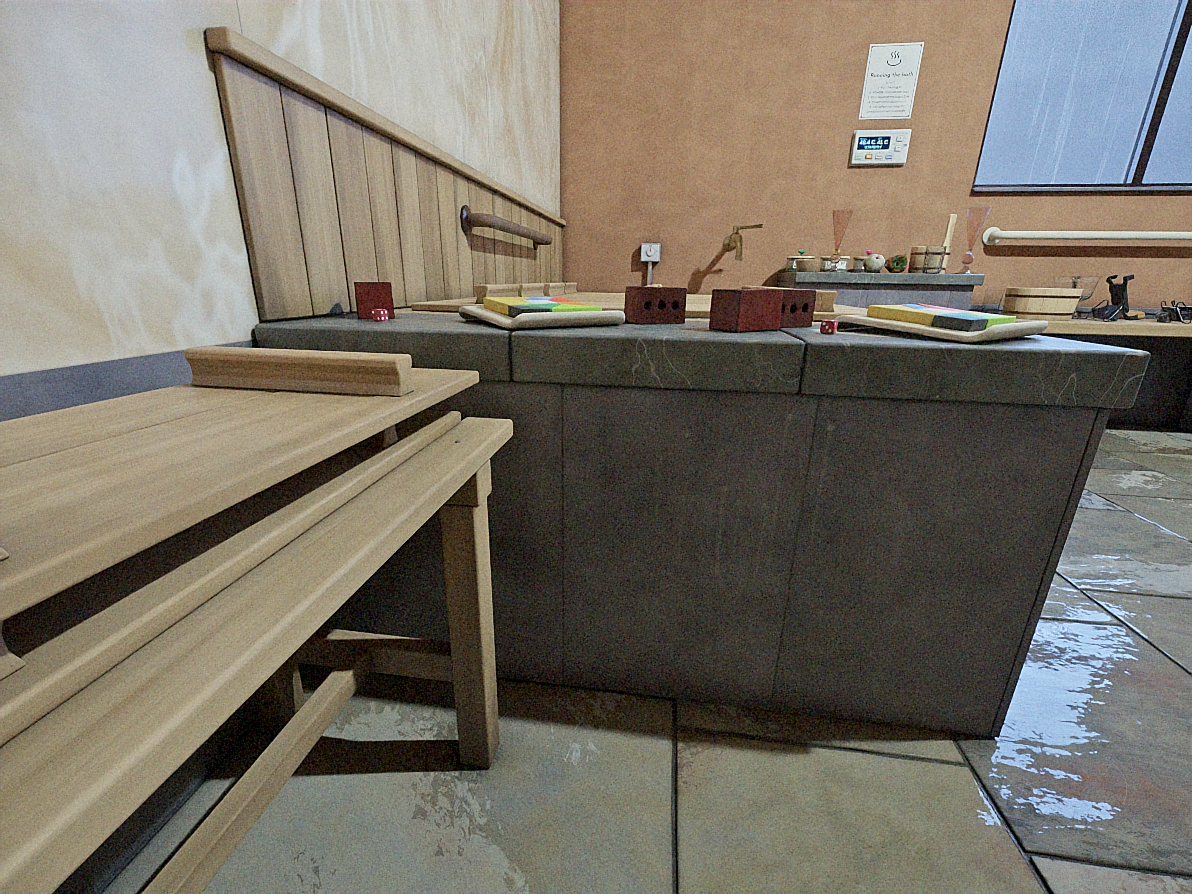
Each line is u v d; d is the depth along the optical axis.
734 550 0.661
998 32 1.971
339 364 0.443
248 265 0.640
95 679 0.211
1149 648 0.870
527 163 1.818
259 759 0.472
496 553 0.714
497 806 0.593
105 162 0.473
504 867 0.531
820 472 0.614
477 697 0.602
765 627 0.689
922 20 1.992
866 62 2.057
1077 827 0.580
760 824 0.578
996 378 0.544
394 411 0.406
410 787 0.613
